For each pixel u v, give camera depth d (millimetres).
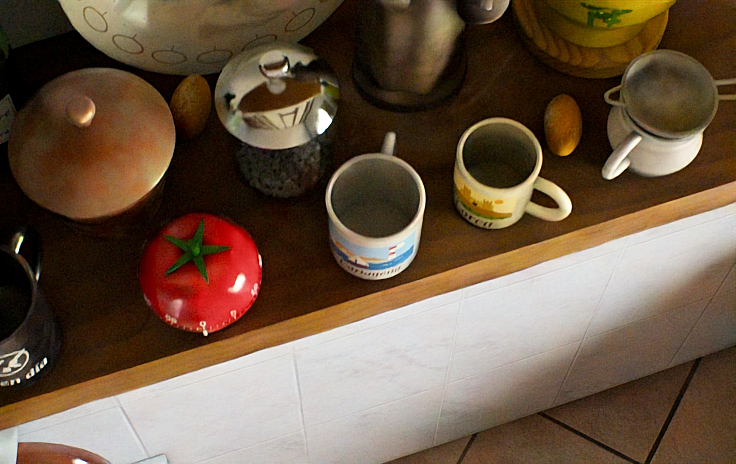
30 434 1889
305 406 2185
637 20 974
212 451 2245
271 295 985
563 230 1007
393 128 1041
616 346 2485
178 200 1015
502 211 974
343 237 933
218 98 920
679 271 2197
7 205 1013
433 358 2177
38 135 915
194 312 920
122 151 910
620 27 987
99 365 962
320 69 918
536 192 1020
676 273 2202
